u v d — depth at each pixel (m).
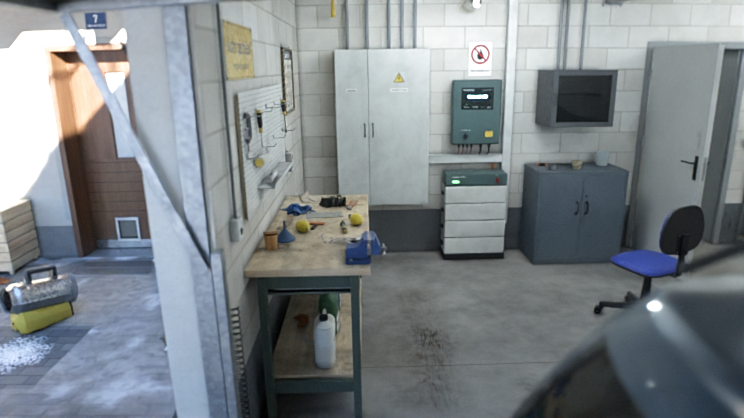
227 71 2.262
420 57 4.573
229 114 2.299
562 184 4.676
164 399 2.962
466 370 3.212
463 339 3.579
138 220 5.443
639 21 4.733
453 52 4.783
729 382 0.718
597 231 4.805
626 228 5.281
